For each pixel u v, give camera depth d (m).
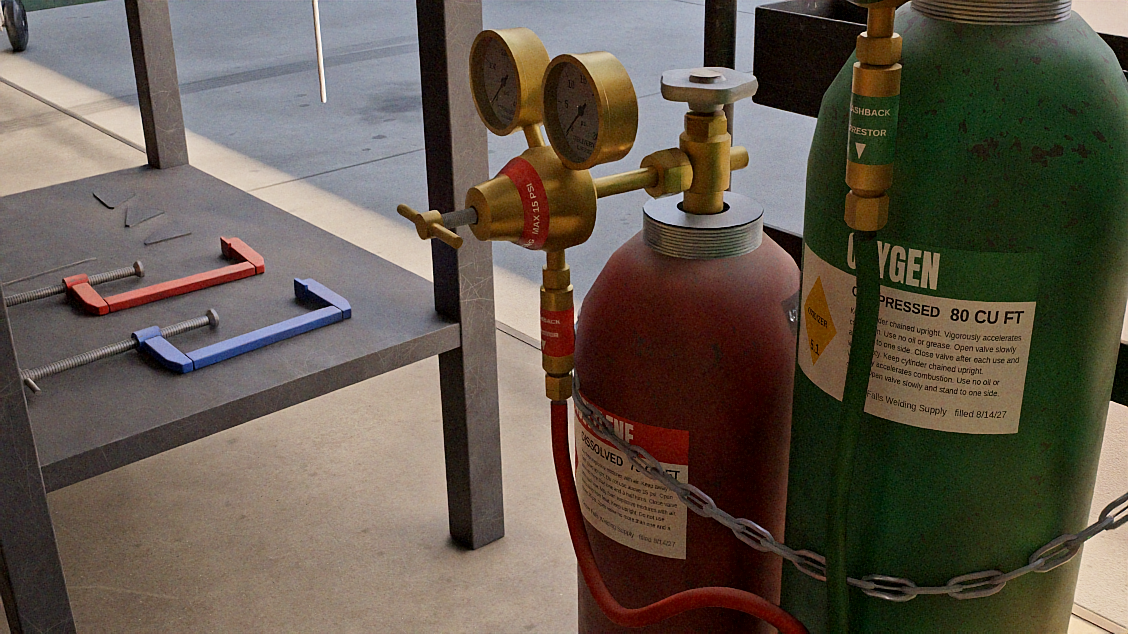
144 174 1.929
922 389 0.648
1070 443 0.664
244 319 1.414
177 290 1.478
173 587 1.455
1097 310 0.635
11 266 1.572
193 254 1.606
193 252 1.613
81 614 1.410
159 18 1.877
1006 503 0.666
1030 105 0.596
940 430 0.652
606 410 0.850
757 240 0.841
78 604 1.427
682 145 0.829
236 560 1.504
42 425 1.192
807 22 0.915
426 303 1.446
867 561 0.703
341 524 1.573
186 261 1.584
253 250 1.572
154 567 1.493
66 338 1.375
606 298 0.850
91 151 3.140
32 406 1.228
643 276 0.832
